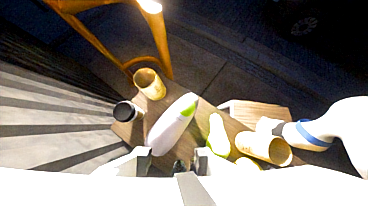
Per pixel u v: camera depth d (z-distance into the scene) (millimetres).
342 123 199
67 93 333
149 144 204
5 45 315
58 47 1628
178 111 210
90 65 1500
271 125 422
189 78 1458
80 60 1532
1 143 108
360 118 173
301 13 1427
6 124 118
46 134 165
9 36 425
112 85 1388
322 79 1556
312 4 1390
